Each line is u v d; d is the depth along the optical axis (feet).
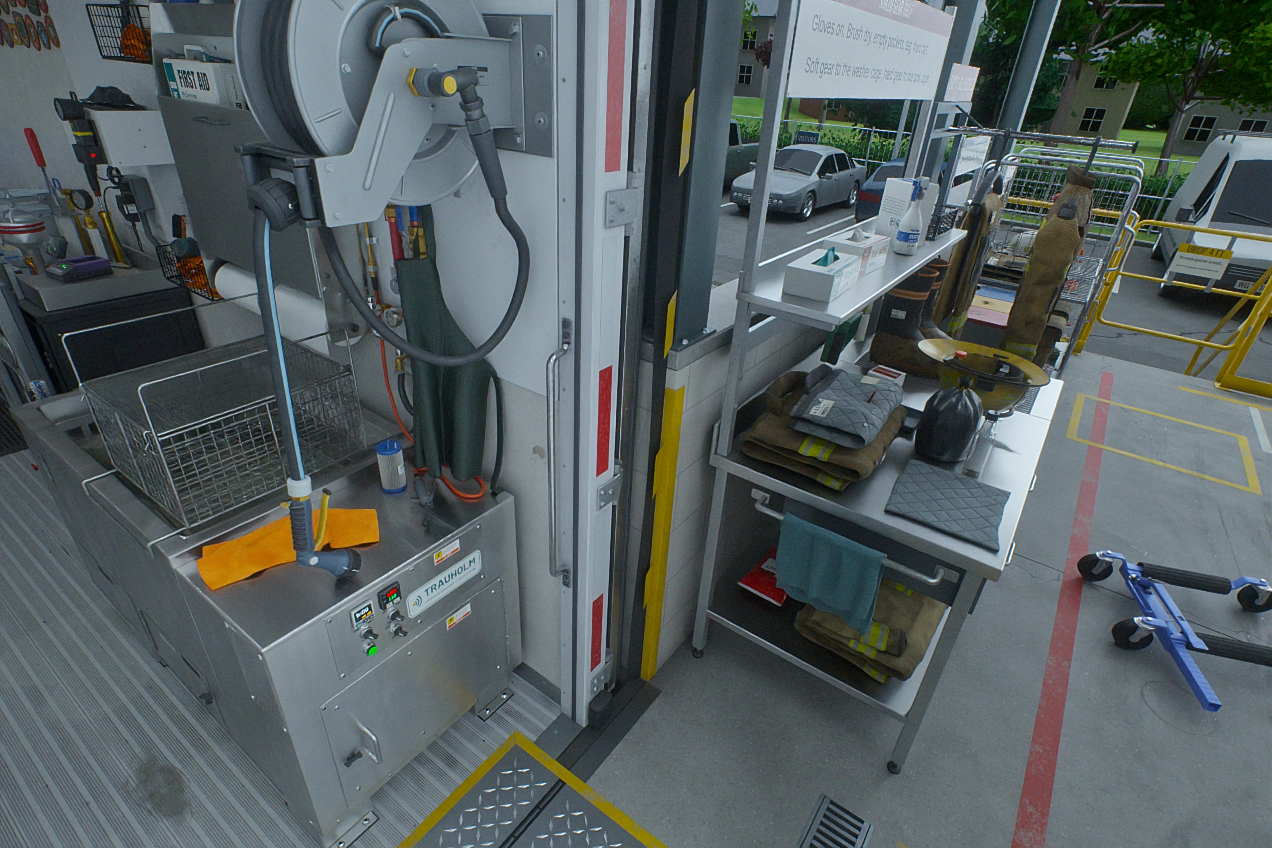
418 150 3.823
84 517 5.981
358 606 4.511
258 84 3.435
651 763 6.284
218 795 5.774
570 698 6.522
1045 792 6.264
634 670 7.051
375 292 5.745
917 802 6.102
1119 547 9.772
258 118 3.483
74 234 8.200
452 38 3.639
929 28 6.804
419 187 3.851
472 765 6.160
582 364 4.643
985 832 5.893
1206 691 7.094
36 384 6.335
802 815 5.929
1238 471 12.039
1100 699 7.276
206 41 5.925
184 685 6.731
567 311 4.534
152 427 4.313
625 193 4.217
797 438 5.781
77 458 5.482
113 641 7.171
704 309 5.462
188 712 6.465
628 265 4.697
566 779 6.078
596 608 5.911
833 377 6.326
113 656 6.991
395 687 5.123
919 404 7.363
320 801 4.871
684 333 5.312
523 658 6.879
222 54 5.851
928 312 8.366
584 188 4.051
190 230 7.654
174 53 5.605
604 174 4.014
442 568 5.117
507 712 6.684
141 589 5.645
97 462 5.464
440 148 3.888
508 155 4.324
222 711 5.562
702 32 4.198
